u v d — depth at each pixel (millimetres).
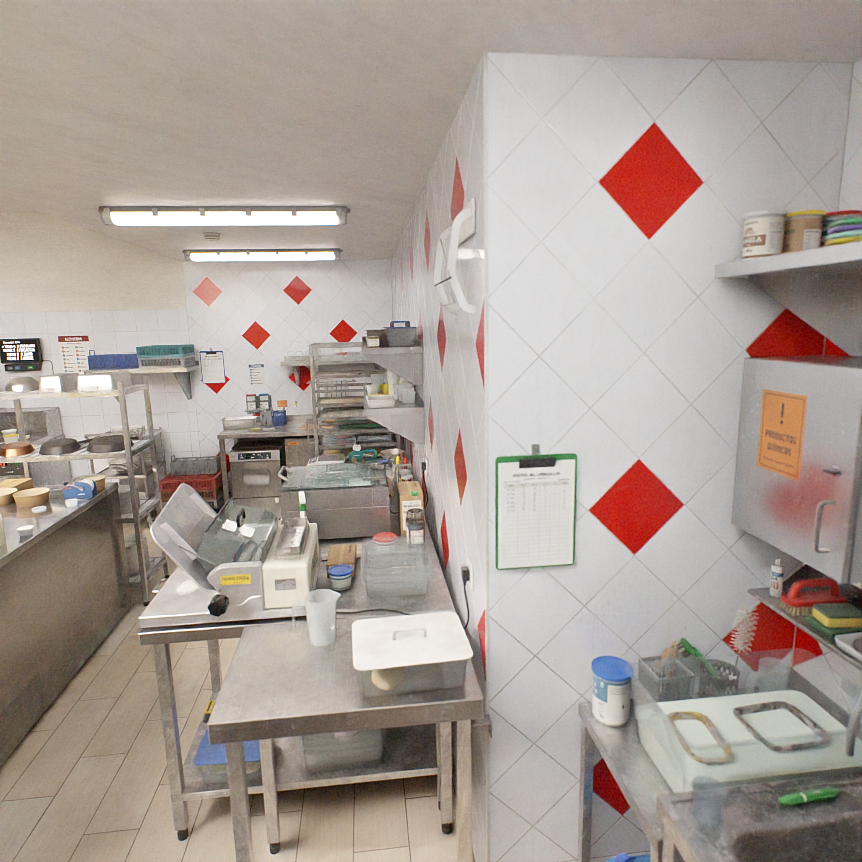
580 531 1626
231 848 2100
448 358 2161
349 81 1526
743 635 1748
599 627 1688
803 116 1488
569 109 1420
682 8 1200
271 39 1293
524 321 1502
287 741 2348
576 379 1546
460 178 1758
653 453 1609
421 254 2939
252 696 1596
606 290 1512
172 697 2039
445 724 2049
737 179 1498
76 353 5634
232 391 5869
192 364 5650
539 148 1429
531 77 1397
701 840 1104
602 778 1784
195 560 1992
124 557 3810
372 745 2315
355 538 2752
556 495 1580
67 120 1766
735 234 1523
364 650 1621
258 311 5758
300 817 2226
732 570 1704
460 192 1768
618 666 1632
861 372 1188
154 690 3025
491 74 1386
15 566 2640
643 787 1397
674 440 1609
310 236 4198
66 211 3122
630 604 1686
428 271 2672
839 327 1452
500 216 1448
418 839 2120
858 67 1463
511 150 1422
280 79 1504
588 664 1706
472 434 1738
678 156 1470
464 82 1549
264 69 1444
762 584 1725
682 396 1588
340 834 2148
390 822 2194
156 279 5599
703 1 1175
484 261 1464
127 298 5601
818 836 1147
